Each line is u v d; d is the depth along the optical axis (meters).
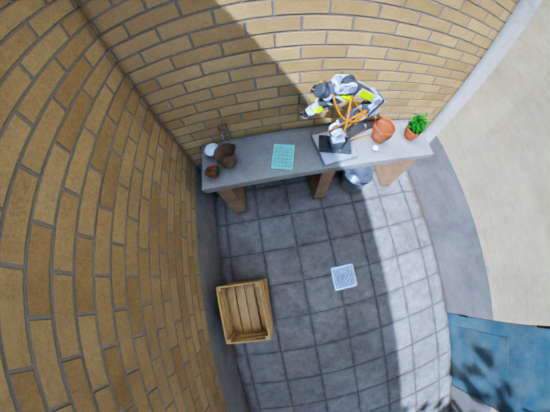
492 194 0.889
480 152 0.940
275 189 1.857
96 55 0.421
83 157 0.424
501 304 0.757
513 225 0.727
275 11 0.547
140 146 0.760
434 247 1.576
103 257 0.460
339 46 0.727
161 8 0.424
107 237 0.498
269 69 0.812
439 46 0.677
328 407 1.127
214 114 1.017
